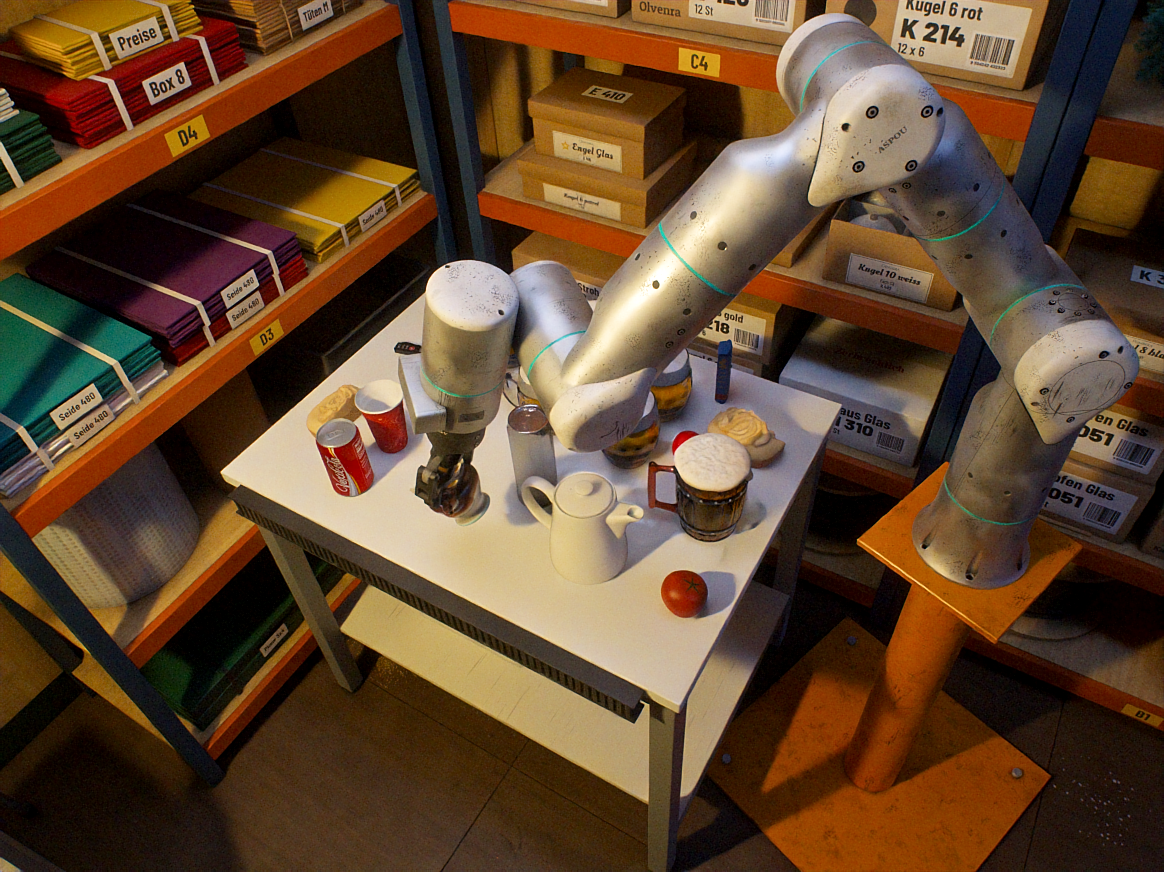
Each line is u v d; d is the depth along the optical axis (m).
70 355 1.321
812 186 0.742
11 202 1.083
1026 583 1.163
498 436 1.454
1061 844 1.640
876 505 1.967
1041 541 1.211
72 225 1.595
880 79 0.685
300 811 1.763
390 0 1.517
